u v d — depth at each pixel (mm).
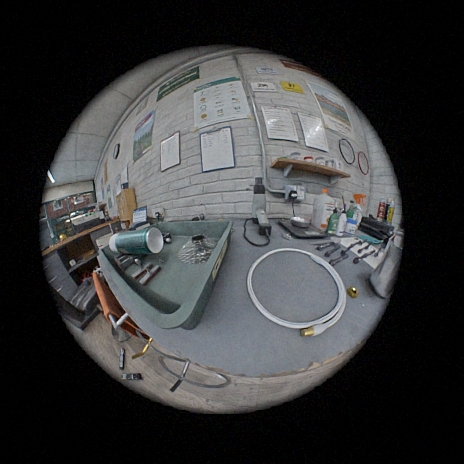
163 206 723
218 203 597
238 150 442
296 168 368
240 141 414
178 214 710
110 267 78
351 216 187
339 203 336
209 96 276
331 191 340
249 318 81
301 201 447
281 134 318
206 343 55
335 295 57
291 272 137
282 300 93
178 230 345
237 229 391
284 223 362
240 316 85
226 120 363
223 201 584
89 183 1137
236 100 272
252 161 449
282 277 132
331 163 227
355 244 108
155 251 177
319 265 126
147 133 476
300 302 79
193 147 489
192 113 368
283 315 72
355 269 64
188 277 153
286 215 507
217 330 70
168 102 313
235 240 295
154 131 467
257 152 418
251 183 500
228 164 483
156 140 504
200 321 81
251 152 428
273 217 536
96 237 527
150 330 56
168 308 91
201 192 599
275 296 102
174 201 677
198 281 78
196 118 383
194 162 531
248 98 247
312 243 201
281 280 127
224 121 373
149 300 96
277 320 66
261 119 313
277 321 65
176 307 94
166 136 478
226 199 575
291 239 255
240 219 554
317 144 255
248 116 321
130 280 125
